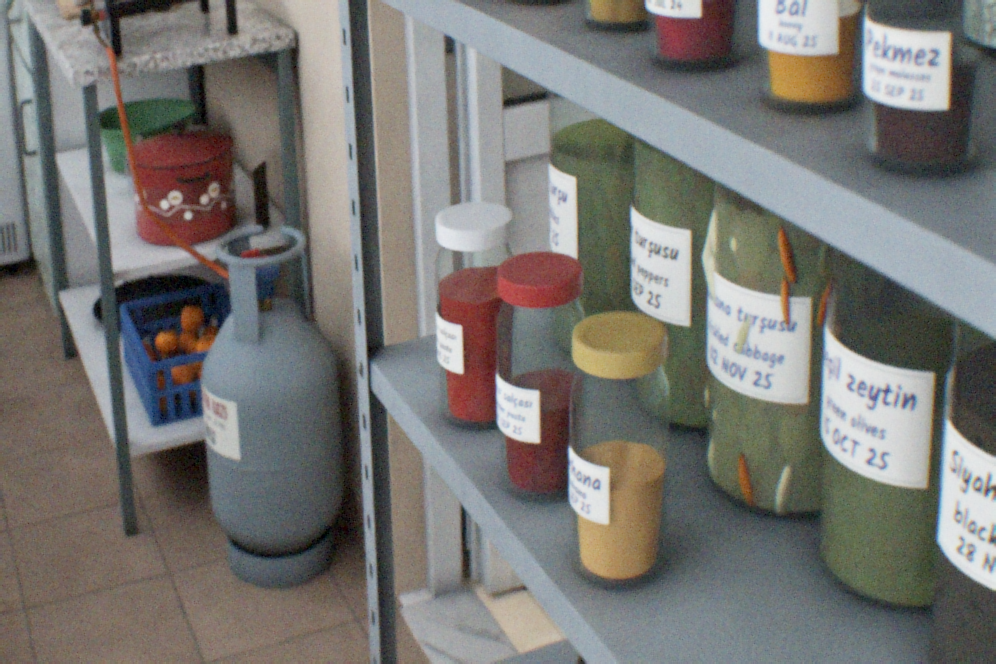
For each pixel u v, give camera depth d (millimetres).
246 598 3022
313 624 2909
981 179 725
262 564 3039
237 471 2980
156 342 3560
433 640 2800
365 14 1573
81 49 3236
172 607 3020
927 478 1032
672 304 1358
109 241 3159
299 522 2987
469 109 2724
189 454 3631
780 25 854
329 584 3035
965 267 644
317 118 3121
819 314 1163
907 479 1039
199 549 3219
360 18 1573
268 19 3300
